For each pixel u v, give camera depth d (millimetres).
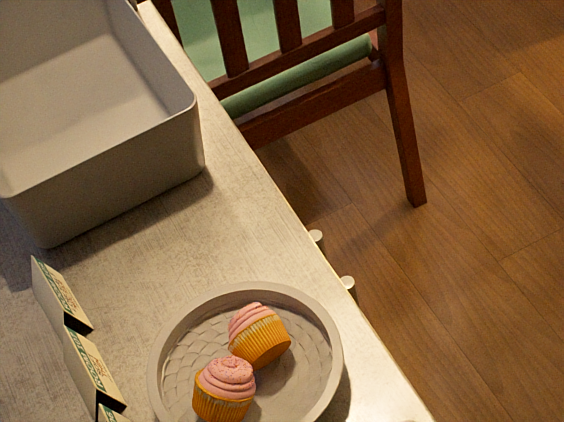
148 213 1308
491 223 2407
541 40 2737
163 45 1496
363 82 2204
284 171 2601
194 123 1260
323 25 2206
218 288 1169
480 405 2135
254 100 2141
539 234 2367
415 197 2447
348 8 2012
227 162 1340
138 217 1307
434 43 2793
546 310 2245
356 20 2049
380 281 2358
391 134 2620
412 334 2261
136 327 1206
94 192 1257
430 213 2451
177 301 1219
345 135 2642
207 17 2281
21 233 1321
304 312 1152
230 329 1121
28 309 1247
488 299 2285
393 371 1119
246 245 1253
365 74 2191
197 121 1265
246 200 1296
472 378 2175
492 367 2183
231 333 1114
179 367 1143
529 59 2702
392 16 2071
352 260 2405
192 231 1280
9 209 1221
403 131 2310
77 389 1168
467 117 2615
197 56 2209
